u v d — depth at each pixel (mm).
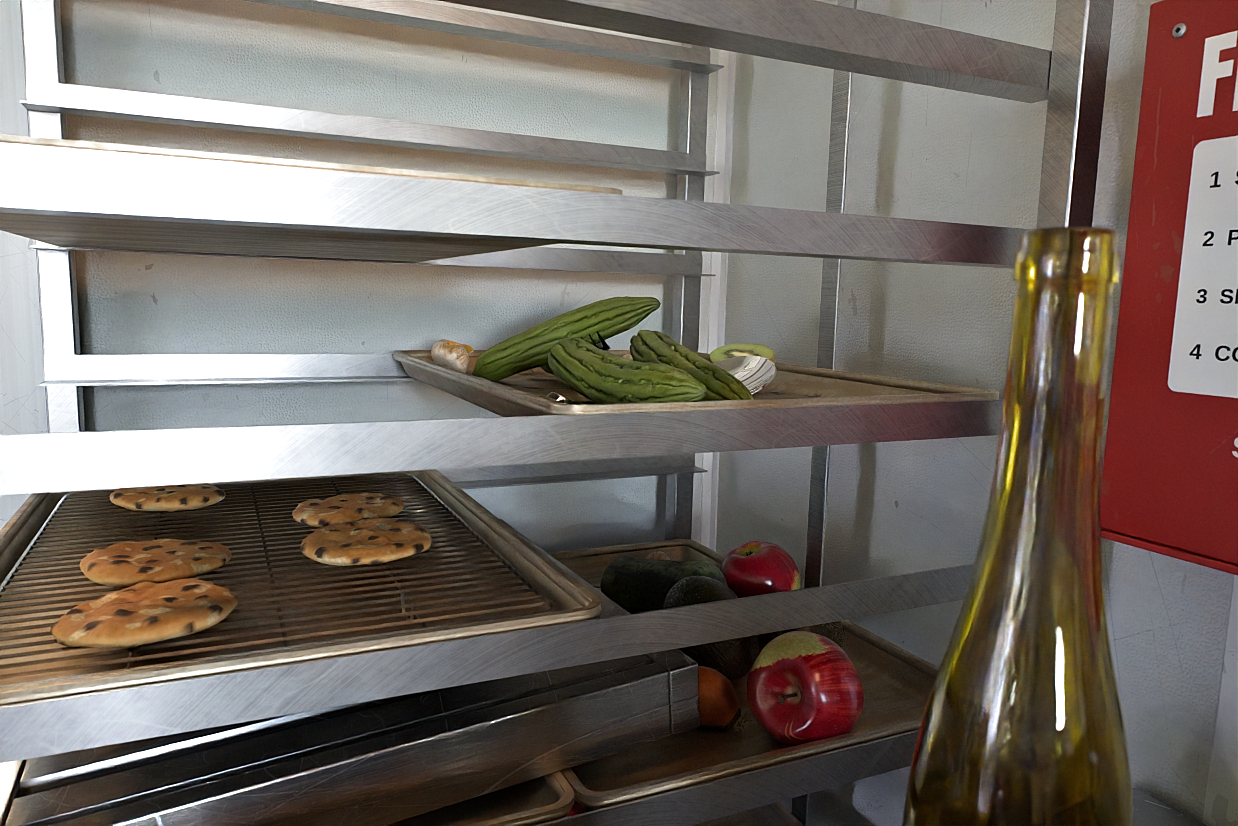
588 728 523
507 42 938
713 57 1047
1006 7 692
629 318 756
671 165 969
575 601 506
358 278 905
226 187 365
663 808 505
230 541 668
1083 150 547
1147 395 507
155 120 743
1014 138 690
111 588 508
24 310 771
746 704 665
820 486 818
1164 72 491
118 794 440
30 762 473
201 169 360
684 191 987
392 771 471
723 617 506
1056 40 552
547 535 1037
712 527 1125
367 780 465
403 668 426
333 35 863
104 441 358
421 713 508
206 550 553
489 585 582
